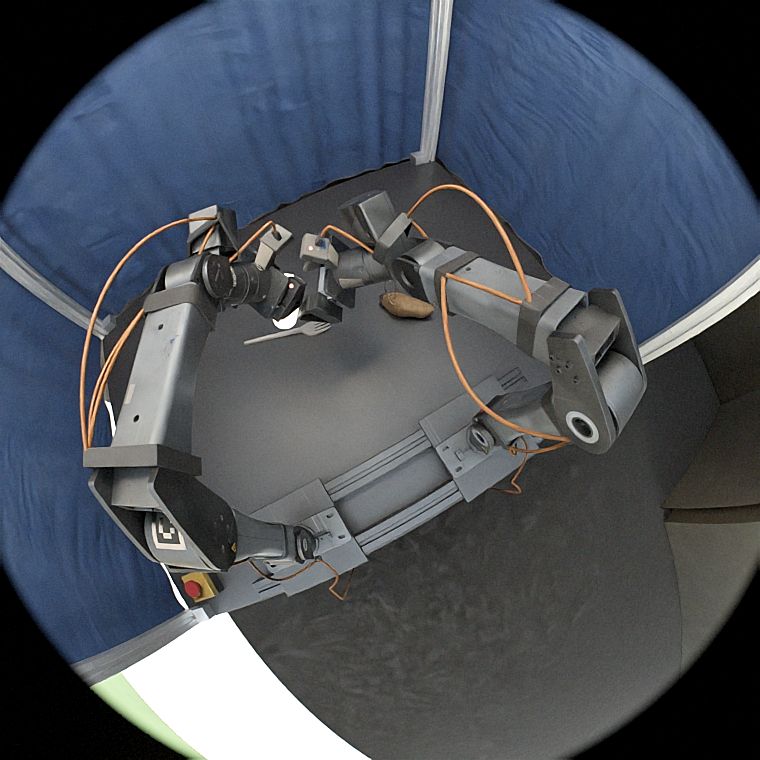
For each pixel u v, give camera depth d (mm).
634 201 400
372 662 1096
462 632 1135
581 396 213
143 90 266
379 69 517
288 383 690
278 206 900
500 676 1033
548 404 281
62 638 137
